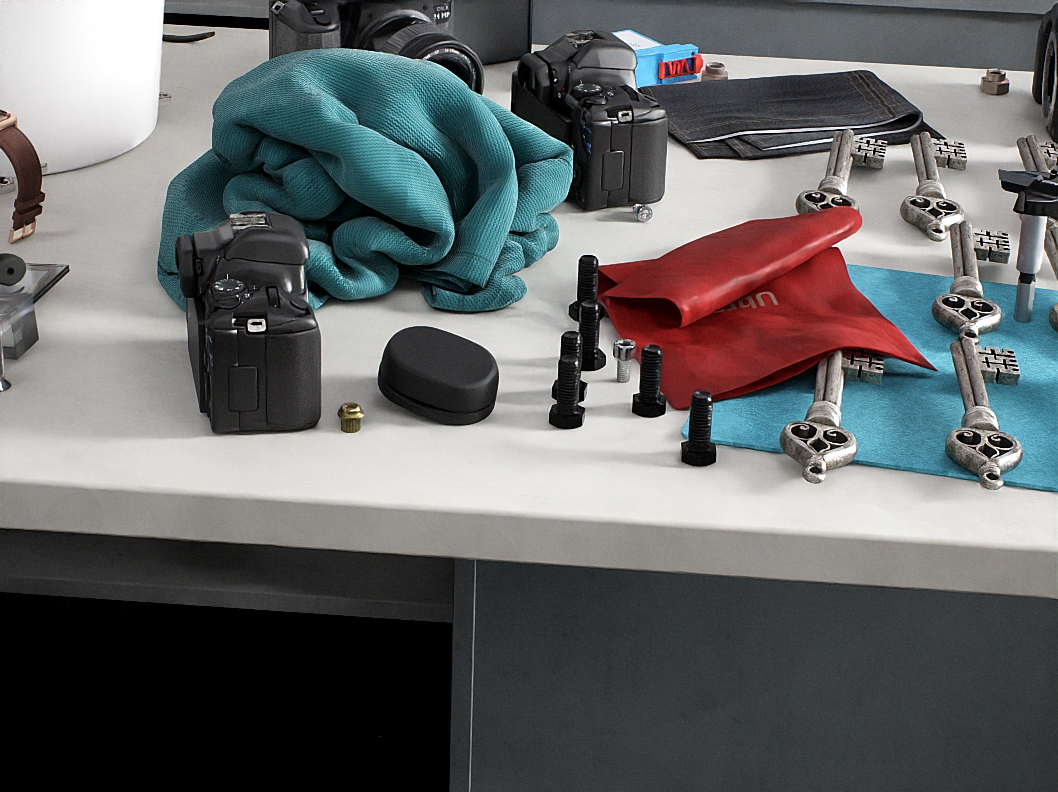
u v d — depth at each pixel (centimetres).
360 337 154.7
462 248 158.5
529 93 176.6
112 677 275.2
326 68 159.7
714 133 184.3
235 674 276.4
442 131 160.4
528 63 174.4
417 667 278.7
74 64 172.8
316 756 263.5
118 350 152.2
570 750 234.7
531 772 236.0
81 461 140.1
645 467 141.3
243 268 143.9
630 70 174.8
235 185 161.0
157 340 153.6
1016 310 158.5
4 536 239.3
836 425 142.7
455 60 182.2
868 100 189.1
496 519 136.8
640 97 171.3
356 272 158.4
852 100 189.6
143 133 180.8
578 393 144.8
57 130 174.3
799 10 204.5
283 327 140.7
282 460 140.8
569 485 139.3
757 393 149.0
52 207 170.8
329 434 143.7
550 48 175.7
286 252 144.5
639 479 140.1
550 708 233.0
